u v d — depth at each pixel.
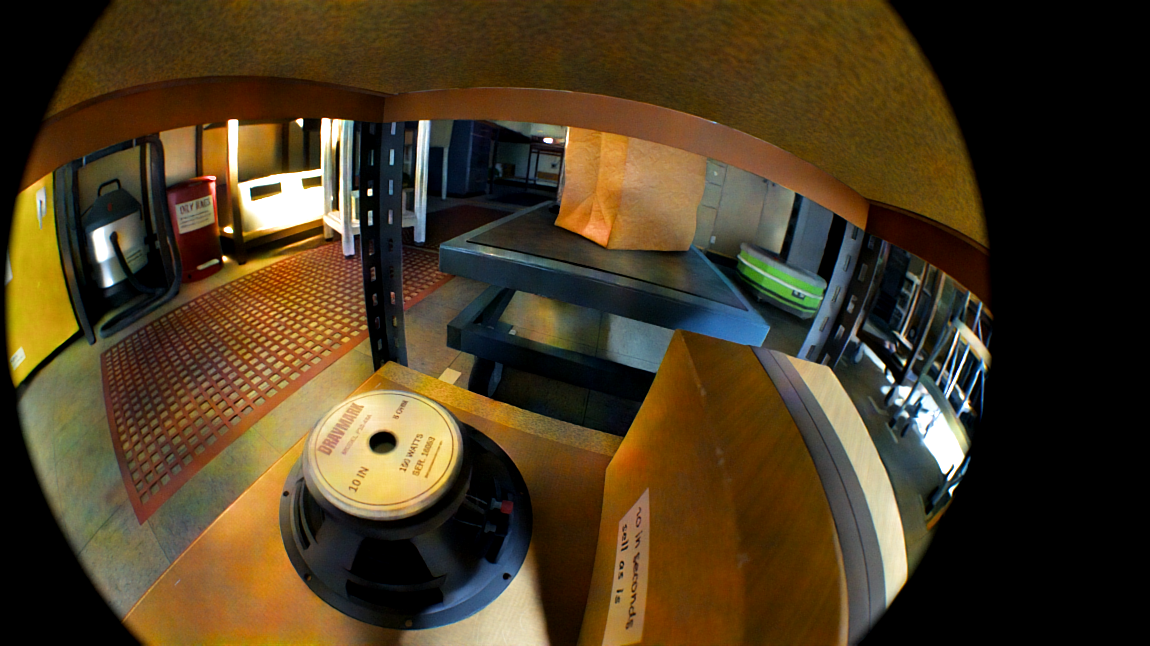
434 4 0.091
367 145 0.305
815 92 0.063
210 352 0.534
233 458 0.334
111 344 0.395
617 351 0.770
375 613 0.138
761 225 1.614
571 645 0.133
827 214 0.887
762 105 0.115
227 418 0.395
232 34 0.066
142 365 0.404
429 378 0.440
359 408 0.223
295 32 0.092
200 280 0.866
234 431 0.379
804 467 0.089
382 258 0.392
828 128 0.085
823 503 0.065
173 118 0.095
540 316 0.905
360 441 0.194
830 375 0.164
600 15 0.088
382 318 0.429
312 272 1.025
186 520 0.196
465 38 0.134
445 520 0.175
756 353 0.193
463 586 0.166
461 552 0.182
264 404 0.455
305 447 0.185
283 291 0.872
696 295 0.332
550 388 0.623
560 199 1.001
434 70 0.203
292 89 0.184
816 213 0.925
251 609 0.100
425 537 0.176
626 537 0.171
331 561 0.154
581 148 0.482
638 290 0.331
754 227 1.644
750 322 0.288
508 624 0.154
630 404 0.589
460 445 0.207
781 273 1.118
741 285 1.388
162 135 0.712
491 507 0.225
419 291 0.974
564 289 0.364
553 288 0.369
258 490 0.216
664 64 0.121
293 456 0.270
